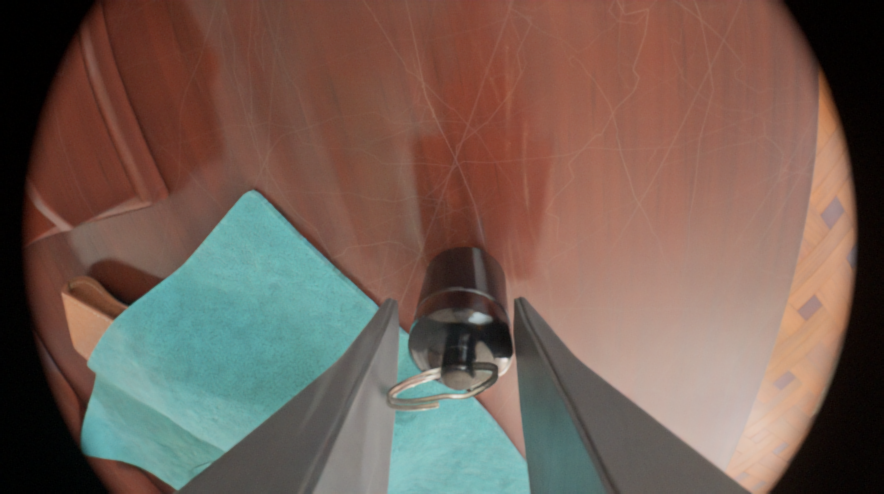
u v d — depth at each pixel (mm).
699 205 106
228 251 129
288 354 139
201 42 99
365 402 63
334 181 115
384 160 110
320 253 127
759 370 132
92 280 146
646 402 144
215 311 138
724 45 85
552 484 60
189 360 134
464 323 87
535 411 72
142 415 190
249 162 115
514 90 98
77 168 91
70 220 87
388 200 116
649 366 135
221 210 124
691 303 121
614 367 137
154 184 115
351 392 59
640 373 137
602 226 112
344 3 92
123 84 107
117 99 103
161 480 238
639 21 86
